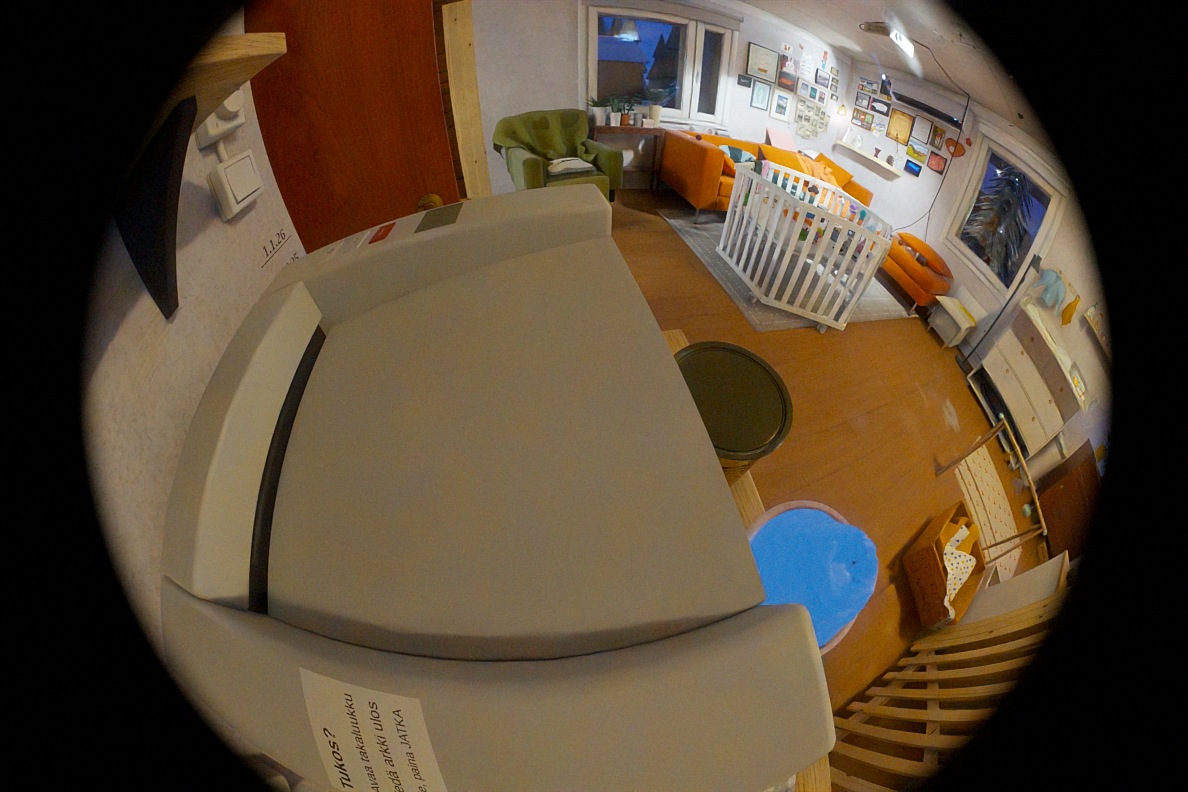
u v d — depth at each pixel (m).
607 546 0.104
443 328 0.185
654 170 2.456
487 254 0.217
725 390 0.233
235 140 0.104
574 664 0.070
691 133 2.175
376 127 0.298
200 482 0.066
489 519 0.114
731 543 0.098
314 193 0.315
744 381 0.239
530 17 1.272
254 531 0.096
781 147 2.332
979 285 1.216
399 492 0.123
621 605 0.091
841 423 1.177
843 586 0.088
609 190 1.992
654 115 2.061
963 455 0.782
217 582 0.051
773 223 1.283
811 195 2.075
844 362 1.409
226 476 0.084
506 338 0.171
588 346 0.160
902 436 1.109
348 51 0.169
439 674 0.058
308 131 0.232
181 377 0.102
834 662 0.574
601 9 1.277
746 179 1.357
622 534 0.106
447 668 0.066
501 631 0.087
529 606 0.093
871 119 1.666
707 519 0.105
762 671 0.051
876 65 1.126
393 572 0.101
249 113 0.103
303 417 0.159
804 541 0.111
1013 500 0.671
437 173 0.413
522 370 0.156
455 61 1.450
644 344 0.157
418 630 0.086
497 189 2.544
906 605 0.619
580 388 0.146
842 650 0.595
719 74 1.834
